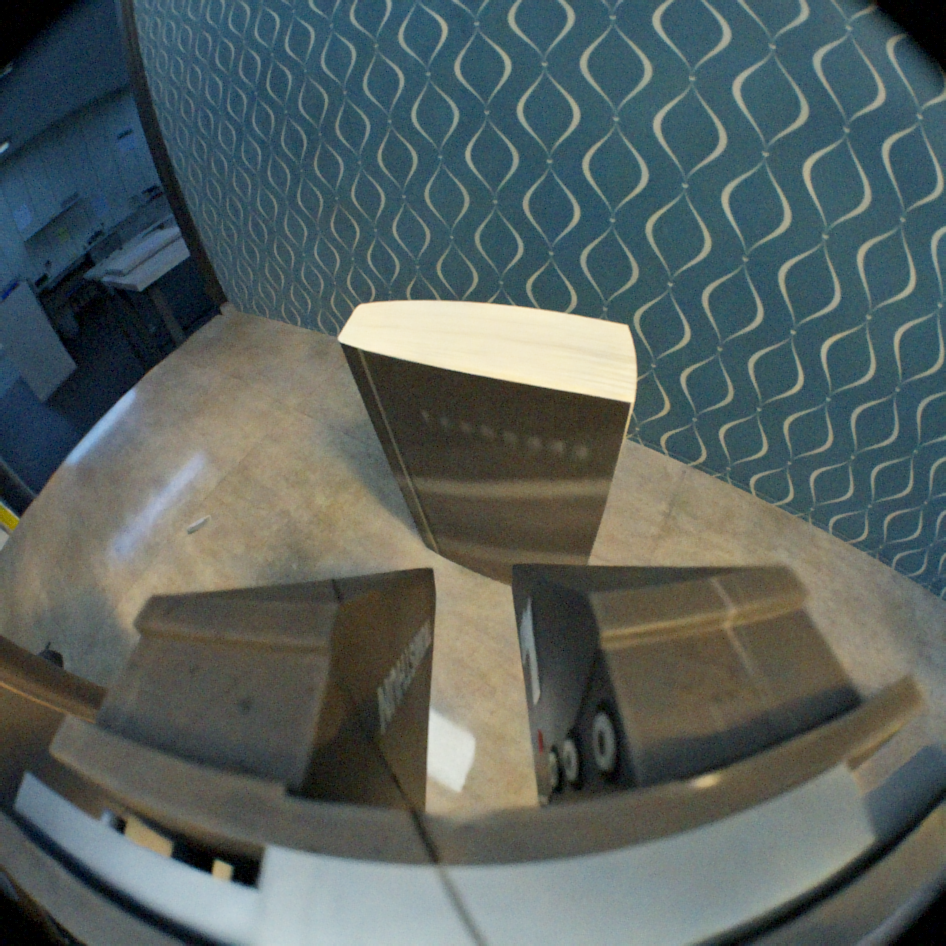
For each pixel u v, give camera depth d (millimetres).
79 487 381
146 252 1018
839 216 120
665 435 307
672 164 160
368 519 313
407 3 133
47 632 261
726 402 251
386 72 185
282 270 427
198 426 408
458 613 264
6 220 1769
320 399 404
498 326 146
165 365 512
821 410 204
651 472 313
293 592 50
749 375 225
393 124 220
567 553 204
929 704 148
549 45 134
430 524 250
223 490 347
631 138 161
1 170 1265
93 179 2597
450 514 224
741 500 288
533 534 202
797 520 270
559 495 169
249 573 293
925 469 163
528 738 212
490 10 125
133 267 1002
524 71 155
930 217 78
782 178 128
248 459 366
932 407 139
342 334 154
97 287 1489
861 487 213
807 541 258
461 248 284
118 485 371
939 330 111
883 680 178
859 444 196
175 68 215
